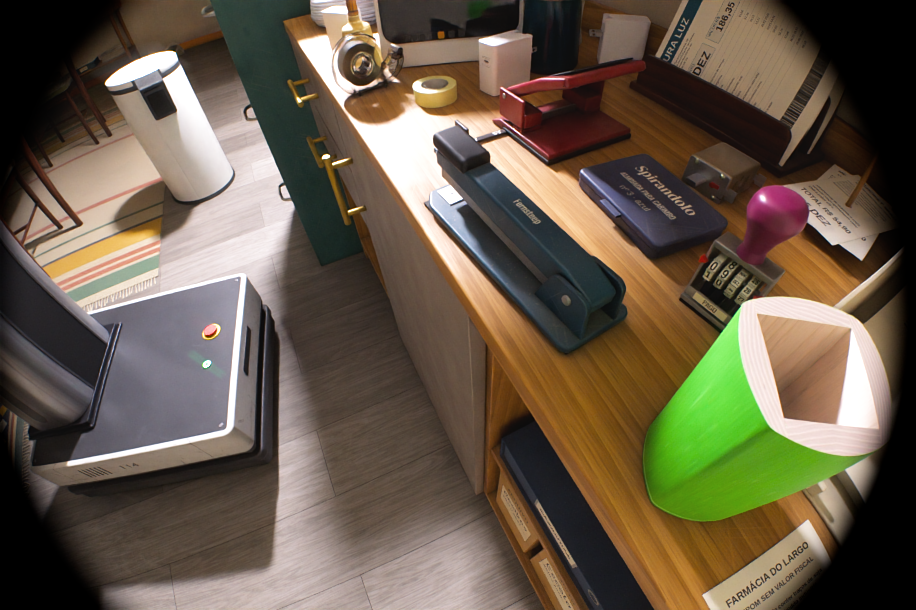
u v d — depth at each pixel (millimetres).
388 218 518
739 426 125
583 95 421
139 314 1024
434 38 546
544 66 519
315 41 705
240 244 1551
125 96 1336
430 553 859
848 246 283
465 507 915
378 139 449
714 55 395
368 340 1225
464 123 458
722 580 175
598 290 241
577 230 334
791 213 188
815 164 379
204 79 2816
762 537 184
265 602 808
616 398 240
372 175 506
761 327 140
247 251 1522
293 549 877
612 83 506
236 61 873
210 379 883
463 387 482
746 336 130
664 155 395
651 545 189
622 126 414
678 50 430
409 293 607
